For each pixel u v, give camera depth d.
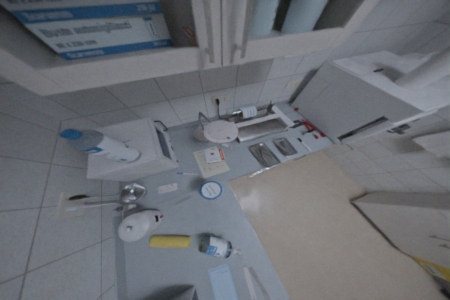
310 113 0.882
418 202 0.952
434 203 0.880
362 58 0.665
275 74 0.707
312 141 0.842
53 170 0.442
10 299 0.265
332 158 1.701
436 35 0.728
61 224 0.395
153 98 0.599
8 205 0.318
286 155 0.764
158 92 0.577
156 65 0.257
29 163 0.392
